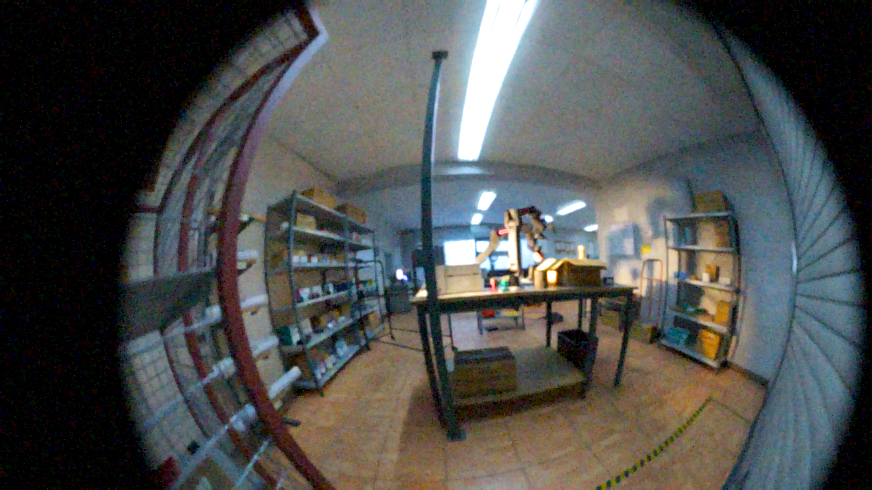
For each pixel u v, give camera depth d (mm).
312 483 123
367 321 2862
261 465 109
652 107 587
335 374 1742
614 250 2952
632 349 2002
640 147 1366
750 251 603
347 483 583
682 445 599
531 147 1983
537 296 1051
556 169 2606
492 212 5485
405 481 702
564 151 1991
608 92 660
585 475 689
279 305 1177
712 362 1068
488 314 2954
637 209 2191
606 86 591
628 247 2605
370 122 1019
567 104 1007
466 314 4355
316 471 139
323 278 1999
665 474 490
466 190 3598
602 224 3105
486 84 783
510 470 805
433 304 862
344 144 1190
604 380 1509
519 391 1214
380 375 1806
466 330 3220
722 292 1105
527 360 1639
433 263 820
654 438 758
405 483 689
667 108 480
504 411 1299
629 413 1046
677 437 674
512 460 871
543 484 692
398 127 1264
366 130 1121
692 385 1059
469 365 1154
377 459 811
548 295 1062
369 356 2269
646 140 1166
